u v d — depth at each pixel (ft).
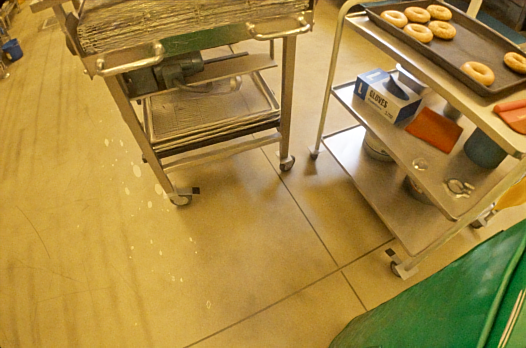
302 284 3.526
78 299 3.375
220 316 3.297
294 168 4.679
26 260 3.670
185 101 3.858
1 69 6.673
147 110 3.805
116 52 1.959
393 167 3.926
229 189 4.430
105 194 4.388
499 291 0.604
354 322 2.273
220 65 3.412
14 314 3.179
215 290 3.487
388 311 1.488
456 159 2.820
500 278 0.661
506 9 6.977
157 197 4.348
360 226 4.014
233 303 3.390
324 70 6.461
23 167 4.765
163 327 3.209
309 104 5.700
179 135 3.399
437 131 3.051
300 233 3.956
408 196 3.626
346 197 4.319
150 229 4.010
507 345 0.485
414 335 0.920
